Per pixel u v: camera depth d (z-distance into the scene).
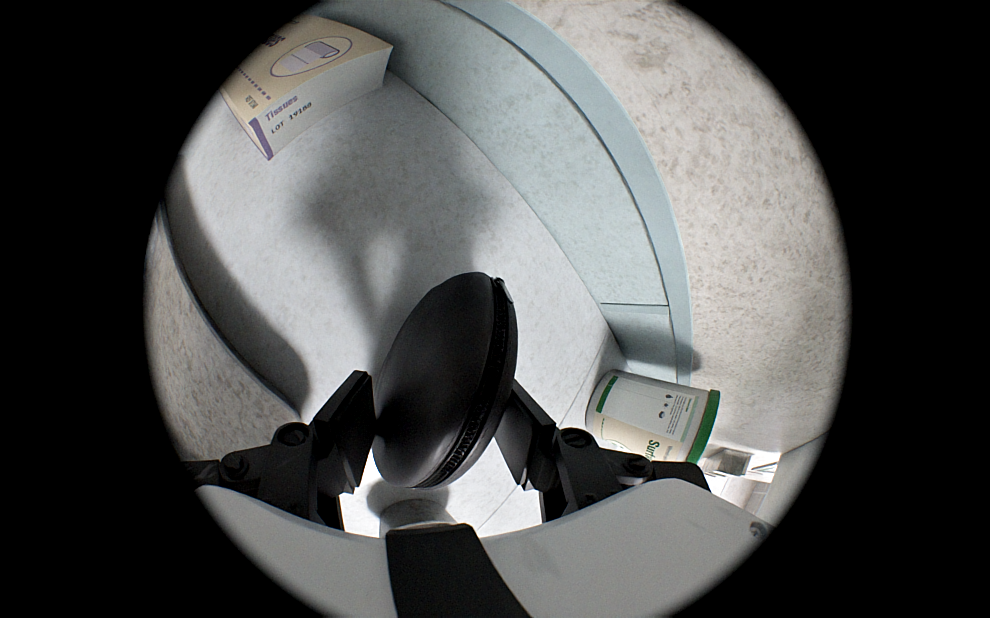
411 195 0.119
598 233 0.155
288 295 0.082
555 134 0.104
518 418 0.065
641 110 0.060
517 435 0.064
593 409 0.229
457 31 0.050
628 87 0.052
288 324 0.082
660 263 0.131
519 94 0.088
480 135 0.133
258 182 0.057
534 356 0.181
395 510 0.102
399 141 0.109
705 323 0.138
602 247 0.165
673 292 0.141
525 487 0.056
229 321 0.055
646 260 0.143
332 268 0.097
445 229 0.134
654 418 0.163
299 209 0.080
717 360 0.152
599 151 0.098
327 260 0.095
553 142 0.111
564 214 0.161
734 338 0.117
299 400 0.084
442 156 0.127
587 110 0.076
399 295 0.120
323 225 0.091
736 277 0.086
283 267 0.079
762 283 0.067
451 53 0.069
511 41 0.052
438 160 0.126
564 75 0.062
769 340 0.078
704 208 0.077
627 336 0.248
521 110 0.099
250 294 0.065
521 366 0.174
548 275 0.186
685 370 0.205
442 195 0.131
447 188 0.132
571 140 0.102
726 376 0.153
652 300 0.171
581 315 0.216
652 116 0.058
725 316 0.114
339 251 0.098
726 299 0.104
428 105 0.114
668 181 0.084
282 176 0.068
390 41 0.057
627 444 0.183
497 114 0.109
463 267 0.142
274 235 0.072
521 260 0.169
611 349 0.261
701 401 0.136
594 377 0.241
